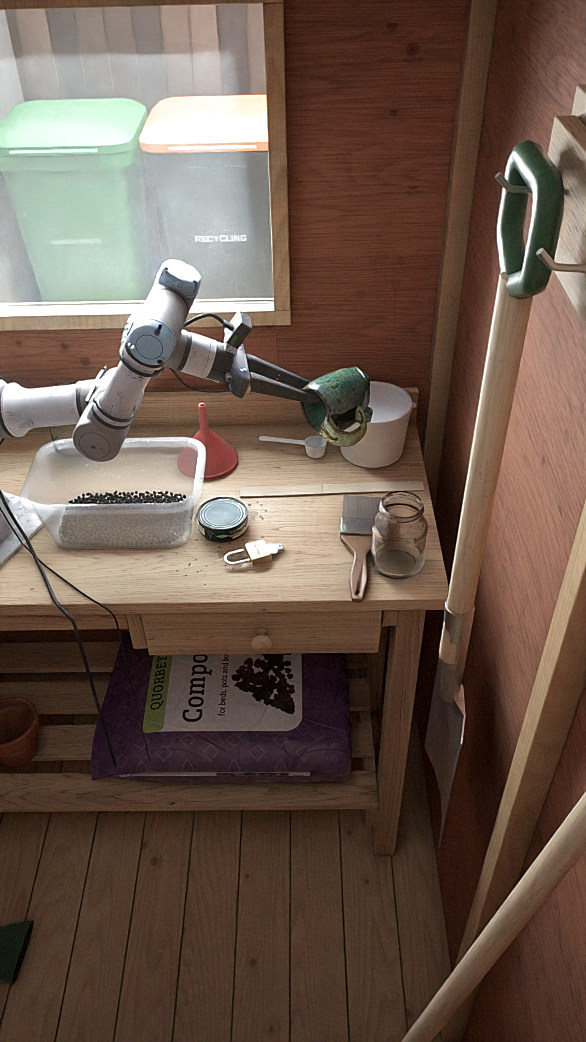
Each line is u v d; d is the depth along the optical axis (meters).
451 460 1.602
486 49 1.222
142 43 2.997
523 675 1.098
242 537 1.392
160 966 1.710
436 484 1.766
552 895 0.983
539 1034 1.047
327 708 1.752
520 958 1.136
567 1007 0.932
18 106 2.844
